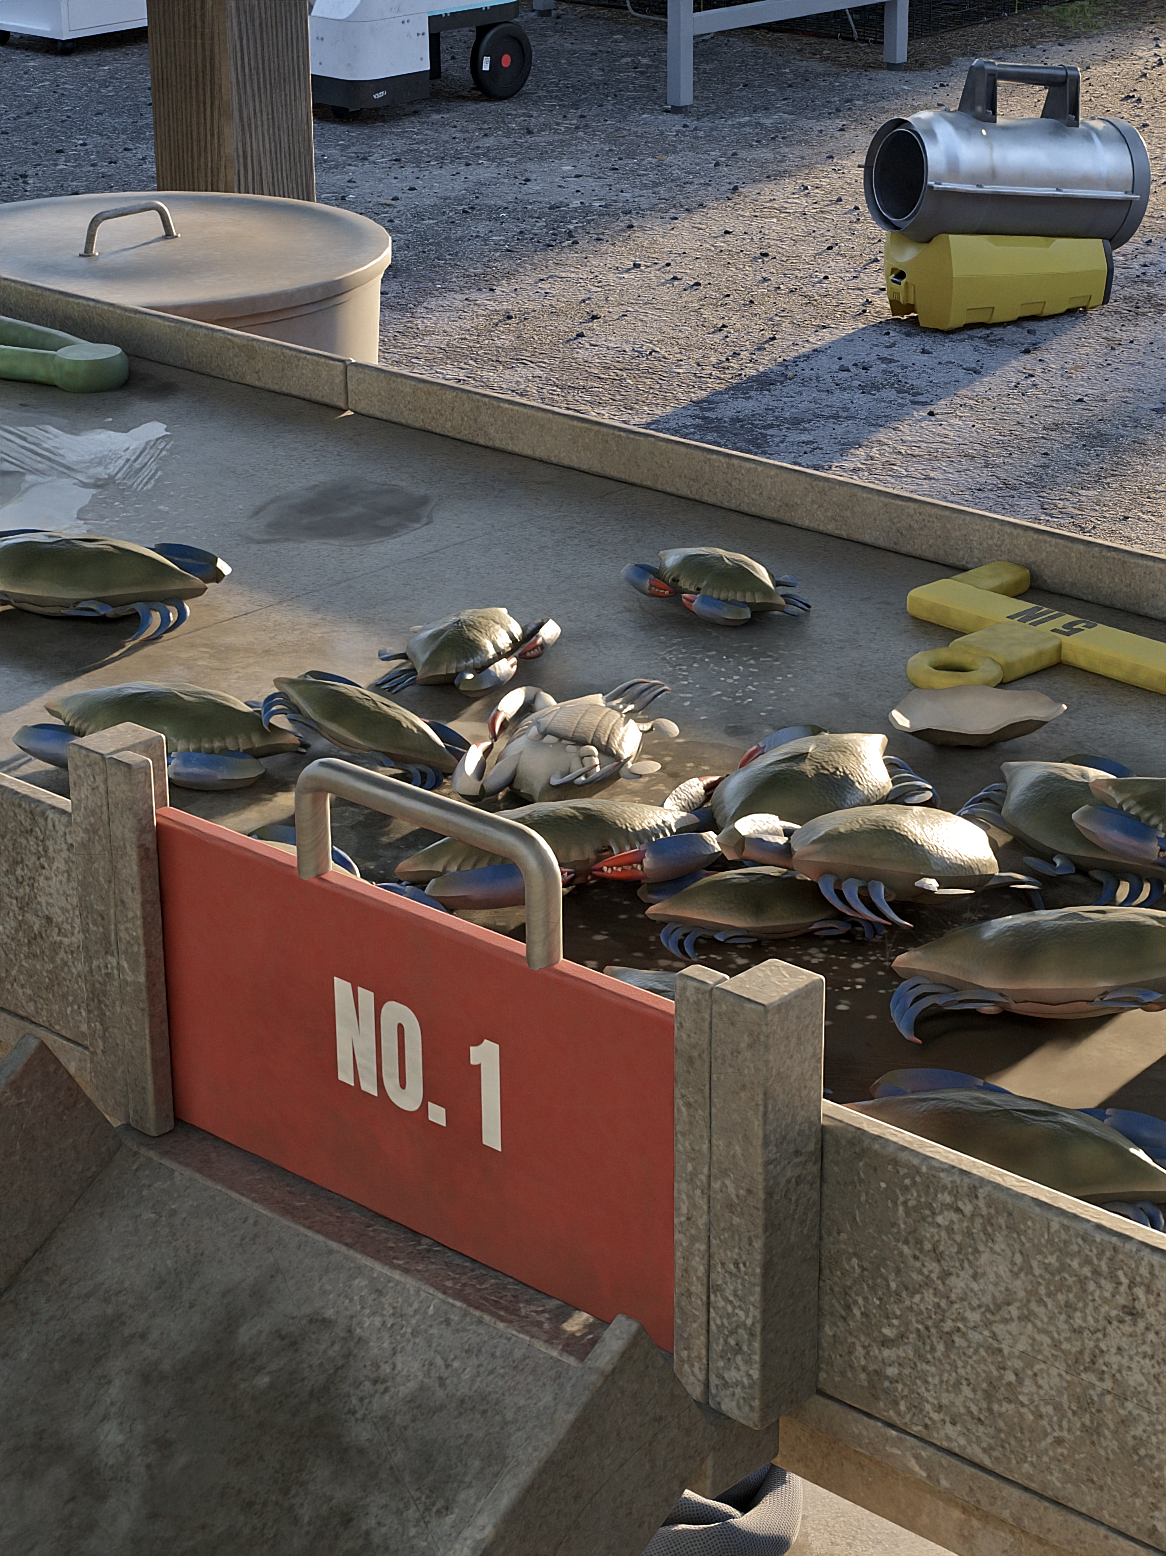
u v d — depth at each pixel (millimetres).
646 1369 1009
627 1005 1045
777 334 5769
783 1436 1117
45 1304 1188
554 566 1848
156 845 1186
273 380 2186
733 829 1345
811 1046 1005
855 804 1466
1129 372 5512
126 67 8348
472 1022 1099
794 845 1343
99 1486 1123
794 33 8728
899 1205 1009
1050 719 1570
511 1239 1117
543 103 7837
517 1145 1101
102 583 1748
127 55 8515
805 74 8171
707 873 1412
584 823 1399
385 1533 1066
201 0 3797
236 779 1521
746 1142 1004
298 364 2164
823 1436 1104
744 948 1373
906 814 1362
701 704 1643
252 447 2075
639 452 1975
